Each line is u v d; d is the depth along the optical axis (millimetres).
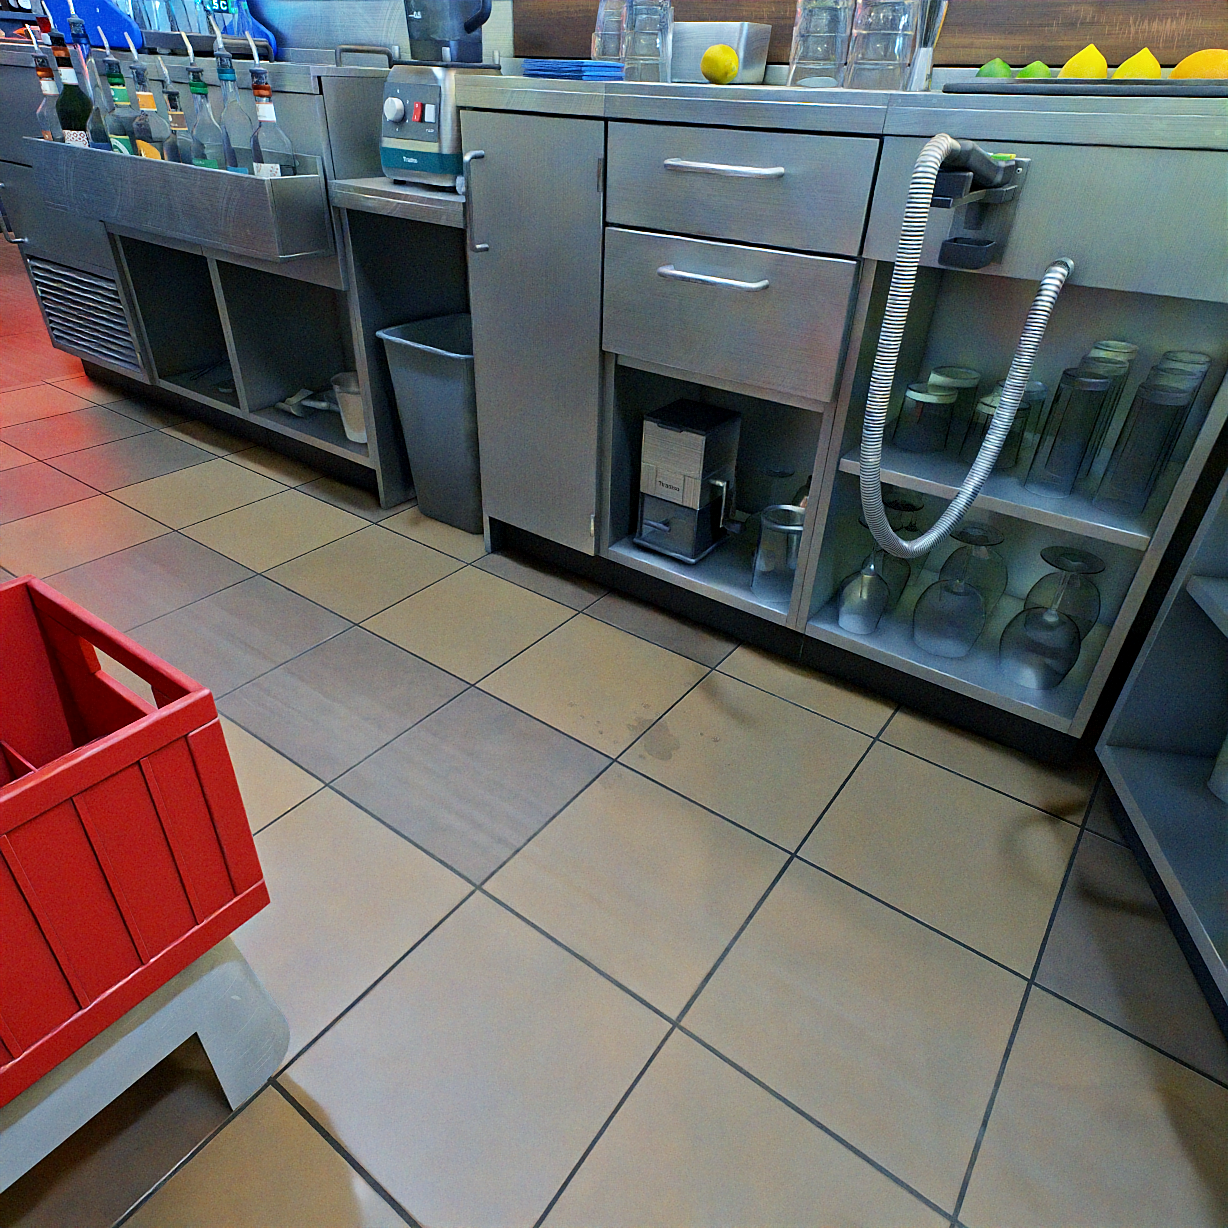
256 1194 795
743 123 1116
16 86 2135
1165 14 1099
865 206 1074
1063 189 948
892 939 1044
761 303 1209
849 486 1351
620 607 1675
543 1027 935
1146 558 1071
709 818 1203
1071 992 994
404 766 1274
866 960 1018
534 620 1626
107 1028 726
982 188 932
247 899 767
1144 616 1627
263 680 1443
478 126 1370
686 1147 837
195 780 679
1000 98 944
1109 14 1129
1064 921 1077
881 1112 872
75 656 793
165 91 1672
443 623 1607
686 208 1217
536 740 1332
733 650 1560
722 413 1509
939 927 1062
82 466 2167
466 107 1390
